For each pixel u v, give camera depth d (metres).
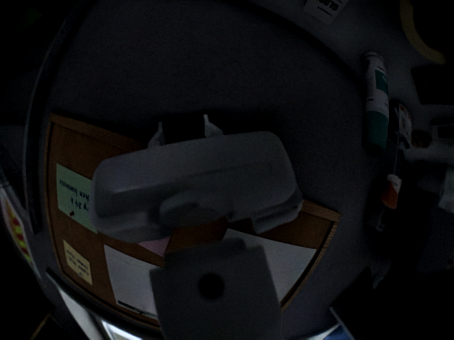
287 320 0.307
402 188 0.283
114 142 0.177
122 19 0.148
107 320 0.236
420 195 0.246
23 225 0.185
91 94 0.173
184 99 0.193
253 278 0.064
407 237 0.206
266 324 0.051
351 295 0.325
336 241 0.261
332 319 0.377
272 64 0.191
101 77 0.170
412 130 0.138
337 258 0.274
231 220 0.130
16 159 0.149
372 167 0.241
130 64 0.173
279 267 0.238
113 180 0.106
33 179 0.176
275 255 0.231
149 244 0.210
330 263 0.274
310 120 0.210
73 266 0.211
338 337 0.236
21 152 0.152
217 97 0.196
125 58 0.169
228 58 0.186
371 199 0.257
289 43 0.184
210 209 0.109
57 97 0.158
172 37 0.171
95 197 0.092
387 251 0.343
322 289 0.293
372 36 0.075
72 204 0.188
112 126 0.188
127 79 0.178
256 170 0.125
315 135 0.215
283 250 0.231
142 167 0.115
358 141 0.225
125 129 0.192
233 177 0.120
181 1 0.154
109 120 0.186
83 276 0.217
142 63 0.175
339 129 0.217
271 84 0.197
